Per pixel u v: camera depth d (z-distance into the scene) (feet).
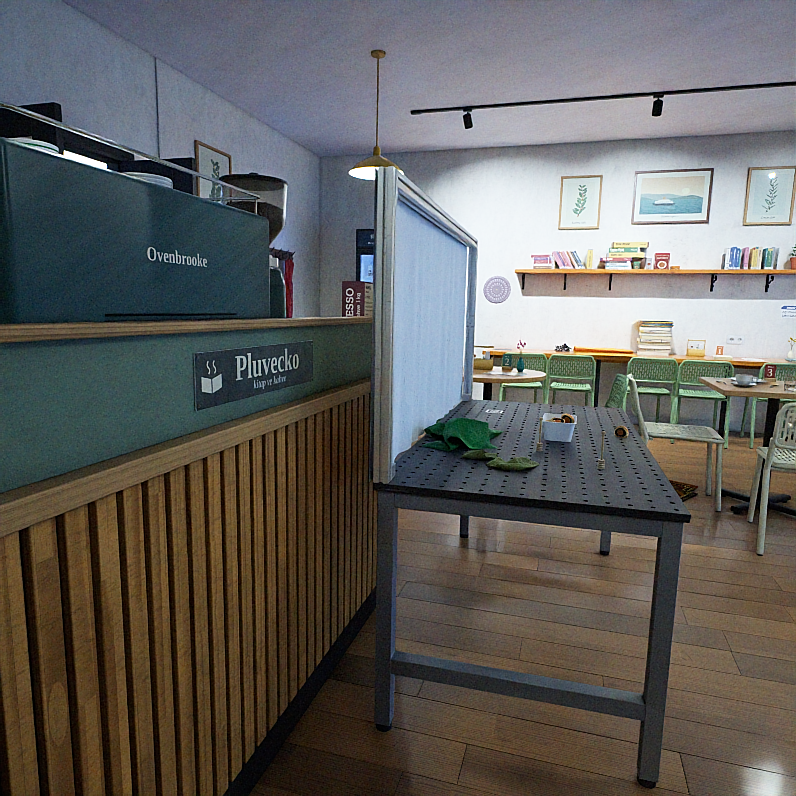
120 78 12.563
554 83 14.563
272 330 4.514
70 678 2.827
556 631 7.078
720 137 18.424
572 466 5.638
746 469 14.693
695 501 12.101
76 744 2.878
